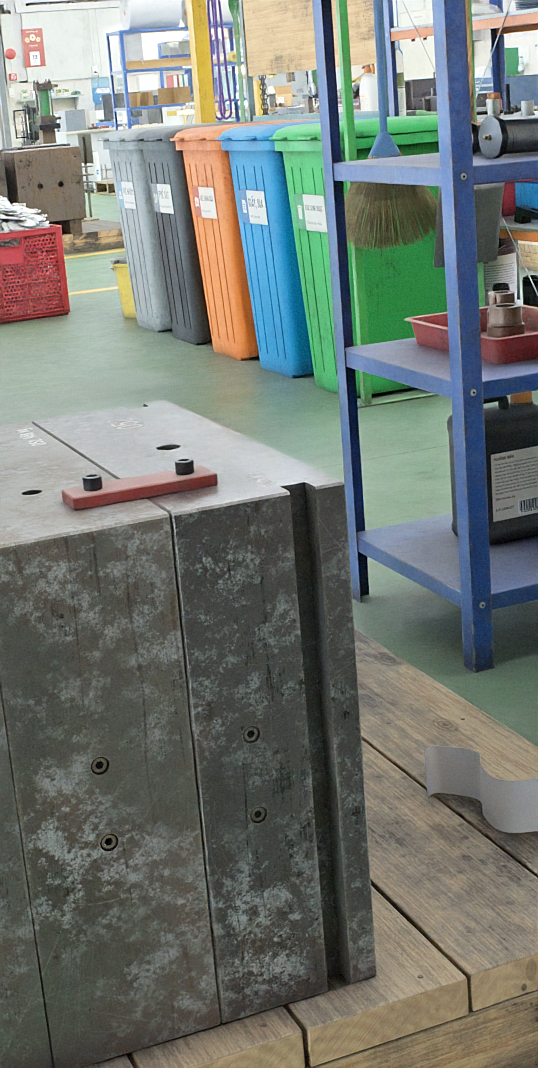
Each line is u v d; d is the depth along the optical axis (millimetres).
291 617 1410
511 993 1557
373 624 2984
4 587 1294
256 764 1429
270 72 6770
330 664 1437
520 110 5606
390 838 1822
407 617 3008
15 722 1324
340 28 4656
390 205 4956
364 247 4805
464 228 2499
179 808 1407
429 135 4919
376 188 4770
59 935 1387
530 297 5541
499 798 1810
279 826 1454
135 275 7023
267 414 4989
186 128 6194
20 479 1506
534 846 1776
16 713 1323
